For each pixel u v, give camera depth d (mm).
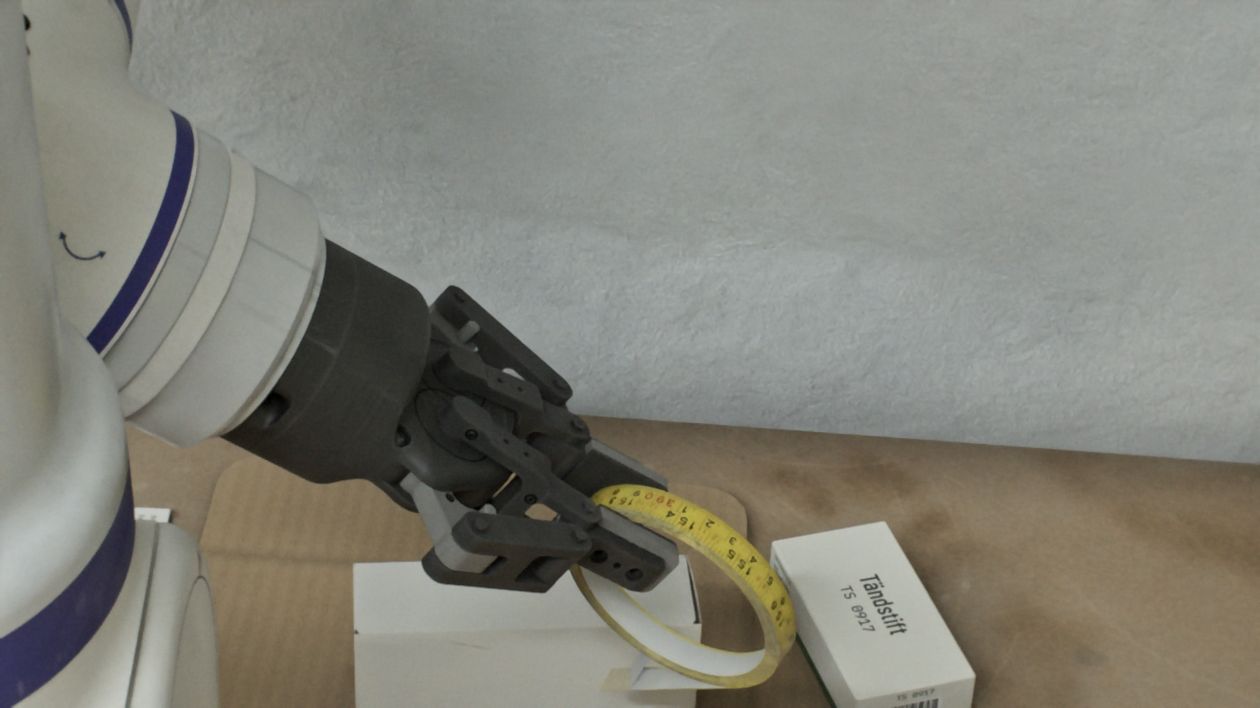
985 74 1250
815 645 1227
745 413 1366
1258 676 1250
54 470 775
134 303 920
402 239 1320
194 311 929
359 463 983
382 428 977
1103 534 1320
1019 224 1294
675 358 1350
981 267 1309
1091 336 1327
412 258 1326
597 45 1254
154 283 923
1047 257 1303
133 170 919
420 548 1289
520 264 1324
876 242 1304
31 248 733
